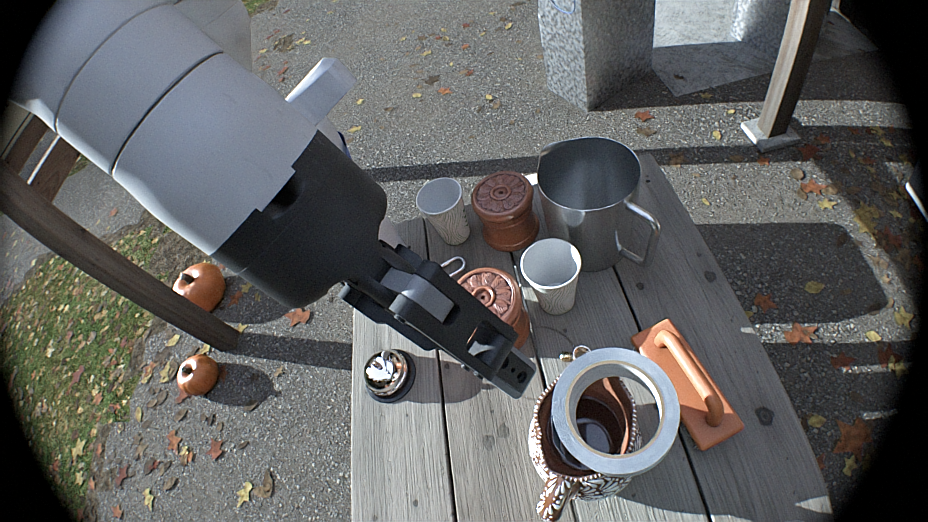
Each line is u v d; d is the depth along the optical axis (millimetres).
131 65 125
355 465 571
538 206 746
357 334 697
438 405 589
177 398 1706
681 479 453
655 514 441
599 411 511
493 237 700
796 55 1283
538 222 717
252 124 148
